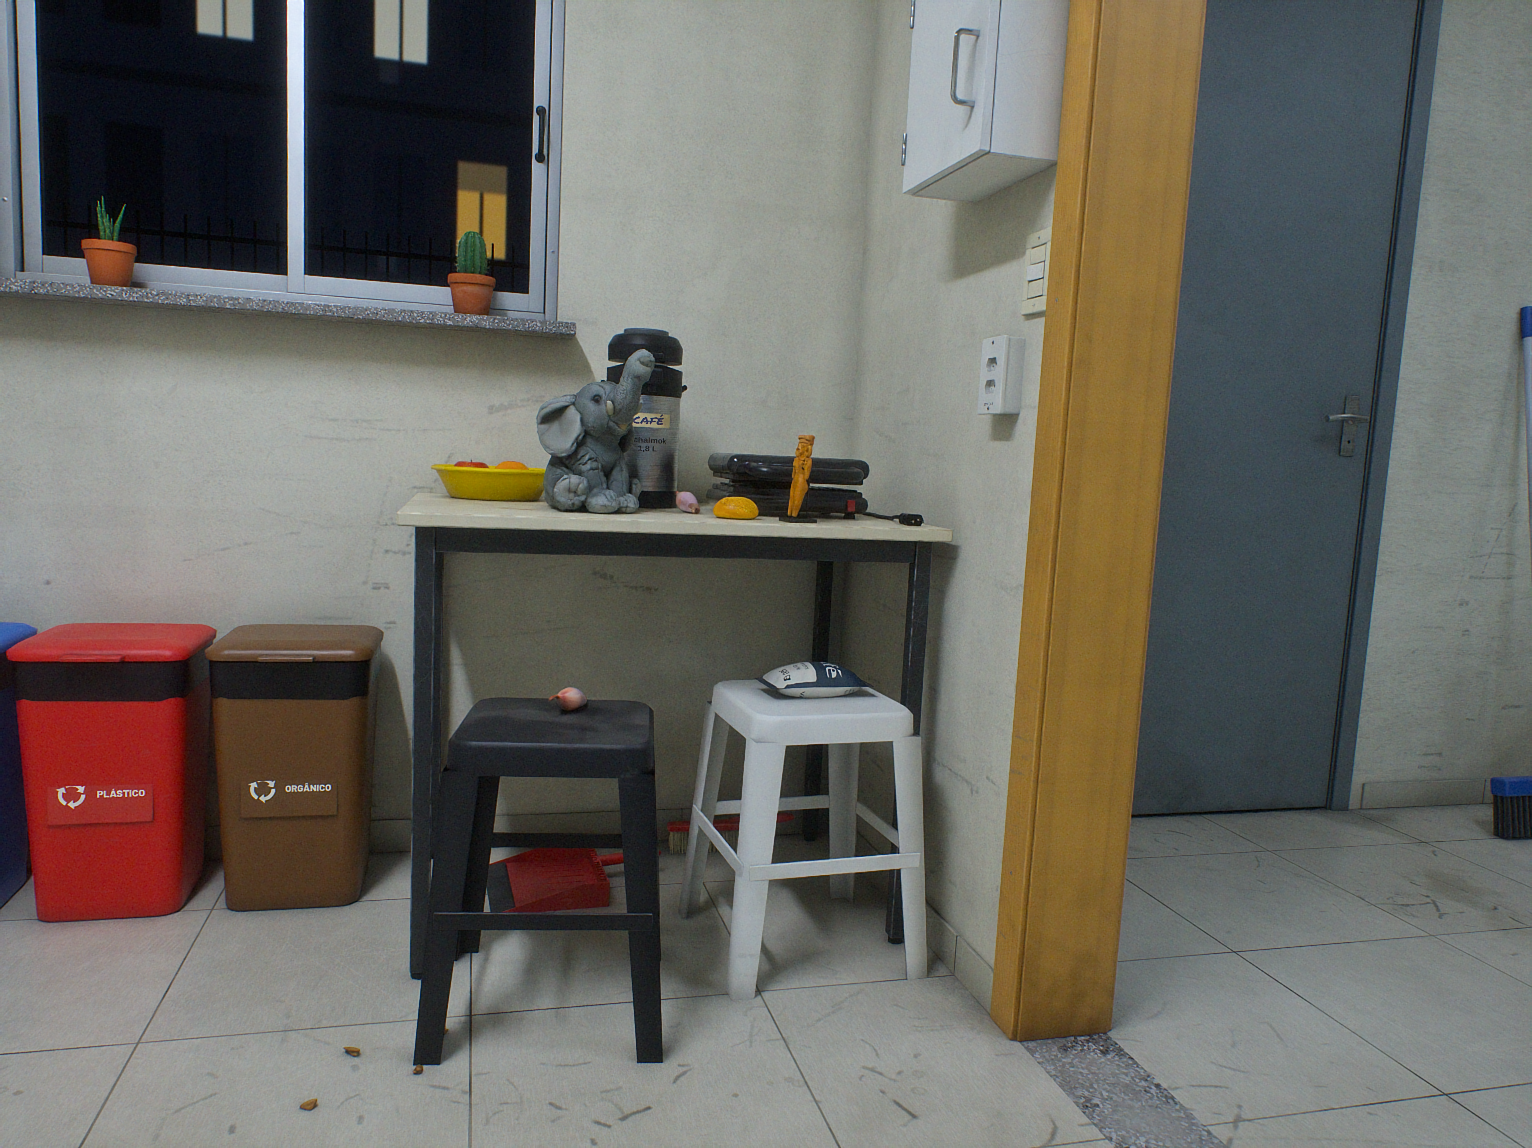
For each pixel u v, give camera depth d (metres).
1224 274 2.595
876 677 2.236
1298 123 2.594
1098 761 1.609
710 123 2.242
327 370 2.116
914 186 1.753
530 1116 1.397
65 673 1.804
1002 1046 1.622
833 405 2.386
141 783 1.864
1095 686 1.592
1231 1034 1.690
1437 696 2.920
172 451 2.064
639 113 2.204
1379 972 1.931
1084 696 1.589
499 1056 1.529
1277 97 2.571
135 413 2.040
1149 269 1.528
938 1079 1.527
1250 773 2.798
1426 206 2.714
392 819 2.252
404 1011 1.636
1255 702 2.774
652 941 1.522
